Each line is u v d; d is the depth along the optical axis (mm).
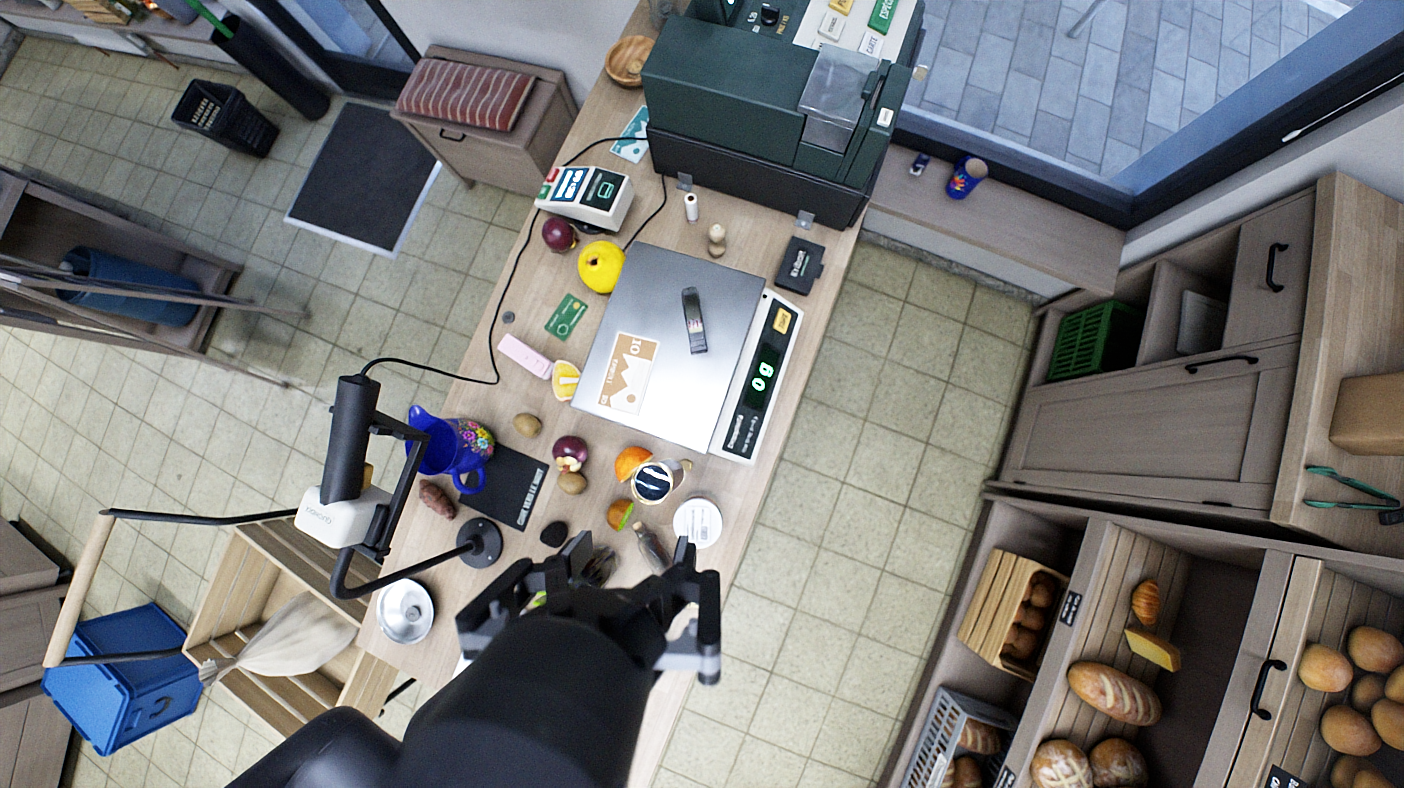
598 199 576
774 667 1441
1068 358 1330
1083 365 1227
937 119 1149
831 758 1394
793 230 646
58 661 618
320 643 810
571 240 634
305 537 917
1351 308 589
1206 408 777
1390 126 536
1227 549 713
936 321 1530
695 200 601
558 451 576
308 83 1706
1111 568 924
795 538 1484
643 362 532
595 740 100
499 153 1338
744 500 609
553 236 607
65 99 2039
